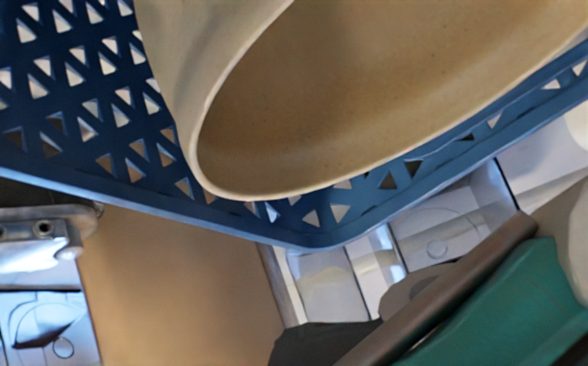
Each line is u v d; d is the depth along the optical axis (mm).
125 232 504
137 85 390
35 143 330
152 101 394
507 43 386
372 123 388
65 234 469
